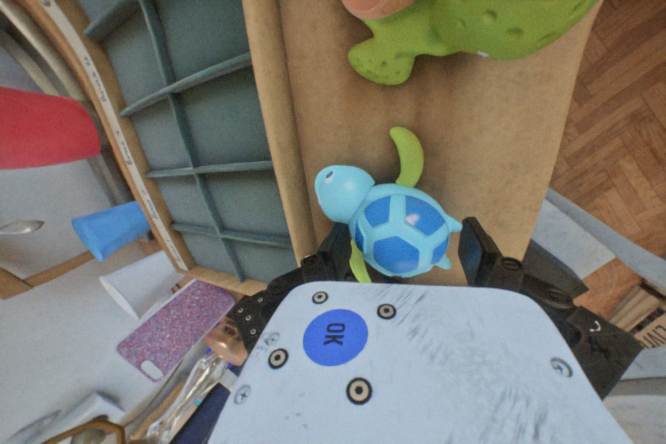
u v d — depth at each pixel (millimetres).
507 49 55
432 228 112
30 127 152
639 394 173
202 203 224
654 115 487
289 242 193
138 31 143
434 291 72
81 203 299
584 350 53
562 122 99
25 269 242
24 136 150
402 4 79
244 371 56
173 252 281
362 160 152
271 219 199
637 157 541
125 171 220
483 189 134
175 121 166
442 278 180
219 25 123
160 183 236
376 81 116
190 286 282
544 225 576
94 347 315
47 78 232
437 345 52
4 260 229
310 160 166
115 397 340
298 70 134
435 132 127
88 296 311
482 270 97
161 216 251
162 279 290
